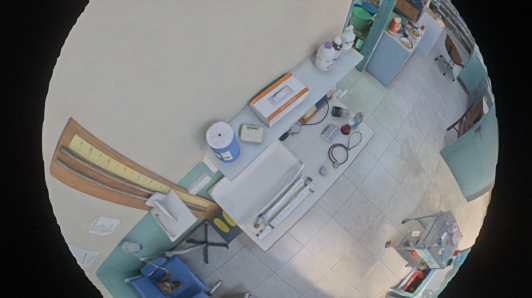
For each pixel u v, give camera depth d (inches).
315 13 33.89
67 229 16.70
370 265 78.72
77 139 14.33
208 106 32.40
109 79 15.26
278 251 82.29
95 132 17.37
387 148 96.44
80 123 14.63
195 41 21.09
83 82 12.41
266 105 38.83
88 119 15.49
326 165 61.64
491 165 50.45
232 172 37.77
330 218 86.63
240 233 84.63
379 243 82.06
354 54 46.54
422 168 92.96
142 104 21.39
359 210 87.44
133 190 28.95
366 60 100.59
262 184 55.53
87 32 9.21
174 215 36.78
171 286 55.90
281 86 40.11
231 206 53.41
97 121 16.86
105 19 10.20
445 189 88.64
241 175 55.89
